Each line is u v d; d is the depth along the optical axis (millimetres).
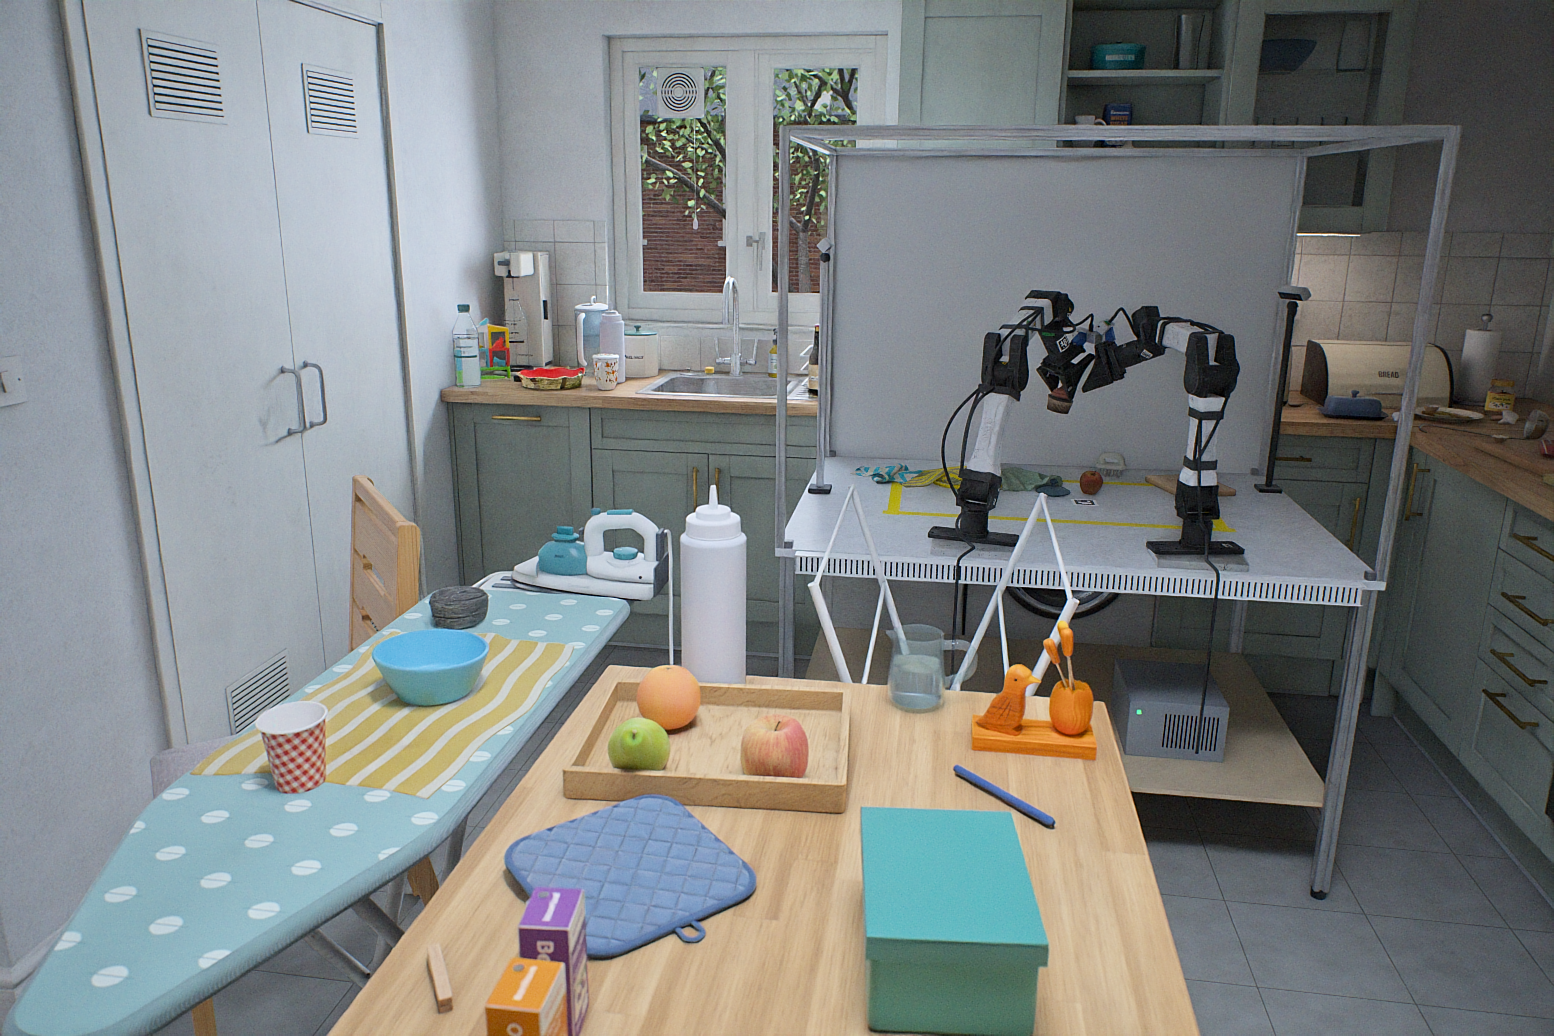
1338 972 2346
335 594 3183
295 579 2982
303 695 1522
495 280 4170
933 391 3391
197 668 2606
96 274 2235
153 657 2456
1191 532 2483
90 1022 916
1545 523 2569
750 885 1042
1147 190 3152
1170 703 2721
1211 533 2491
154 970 978
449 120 3729
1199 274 3189
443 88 3674
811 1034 868
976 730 1332
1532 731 2577
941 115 3590
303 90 2901
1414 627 3265
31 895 2155
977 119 3576
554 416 3771
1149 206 3162
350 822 1213
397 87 3377
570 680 1604
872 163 3245
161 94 2385
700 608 1404
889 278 3323
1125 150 3115
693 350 4220
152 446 2420
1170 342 2558
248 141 2689
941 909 876
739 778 1181
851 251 3319
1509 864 2738
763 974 935
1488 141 3633
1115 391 3309
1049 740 1309
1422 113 3641
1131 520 2811
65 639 2206
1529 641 2611
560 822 1160
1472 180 3669
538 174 4146
